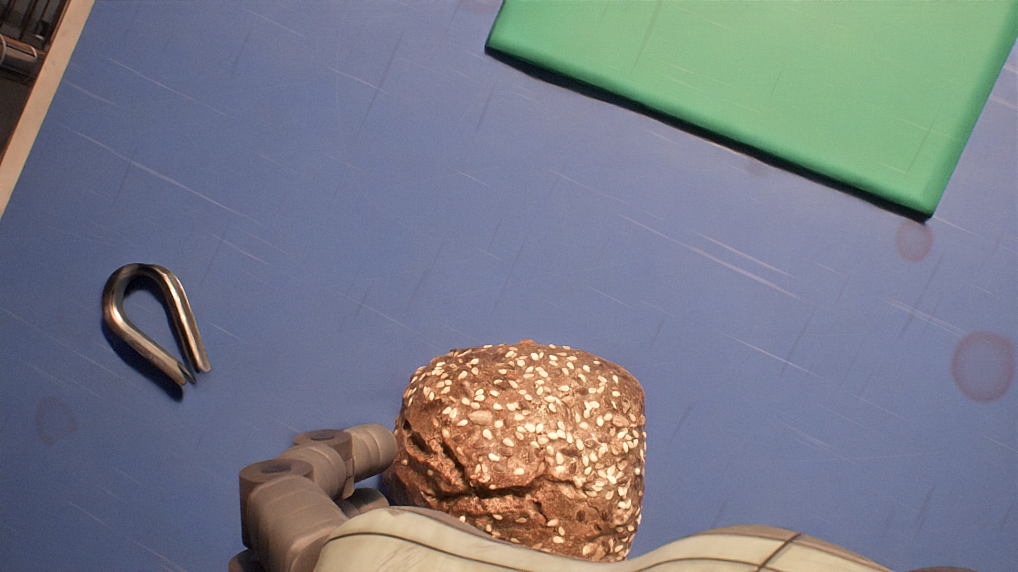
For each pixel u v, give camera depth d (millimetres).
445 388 352
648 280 368
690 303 364
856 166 348
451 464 345
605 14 366
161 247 411
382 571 162
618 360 370
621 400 346
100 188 418
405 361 388
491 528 343
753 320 359
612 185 371
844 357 352
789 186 357
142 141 414
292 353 398
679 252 365
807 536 141
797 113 353
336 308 394
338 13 395
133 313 414
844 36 349
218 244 406
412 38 388
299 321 398
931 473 346
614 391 345
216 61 407
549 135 376
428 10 387
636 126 369
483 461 336
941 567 340
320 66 397
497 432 339
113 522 415
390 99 390
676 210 366
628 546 355
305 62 398
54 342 422
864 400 351
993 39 339
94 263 418
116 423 415
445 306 384
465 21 384
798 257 356
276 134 401
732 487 360
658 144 367
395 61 390
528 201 378
